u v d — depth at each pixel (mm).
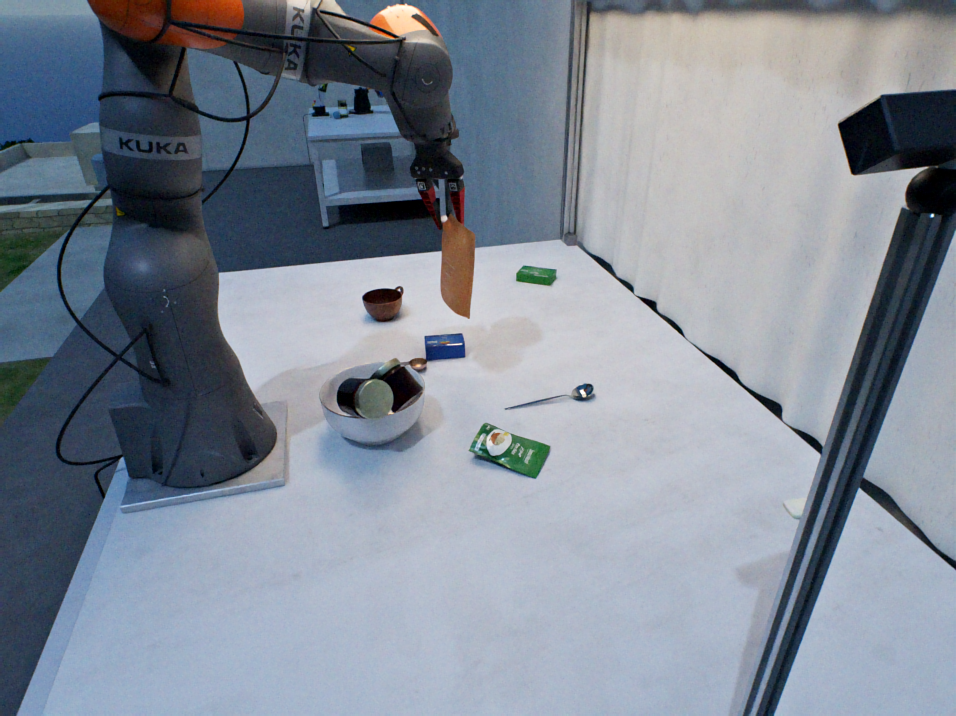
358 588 941
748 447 1231
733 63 1330
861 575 955
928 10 899
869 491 1182
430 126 1076
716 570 965
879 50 998
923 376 1006
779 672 512
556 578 954
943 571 960
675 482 1143
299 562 986
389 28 989
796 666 825
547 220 2804
